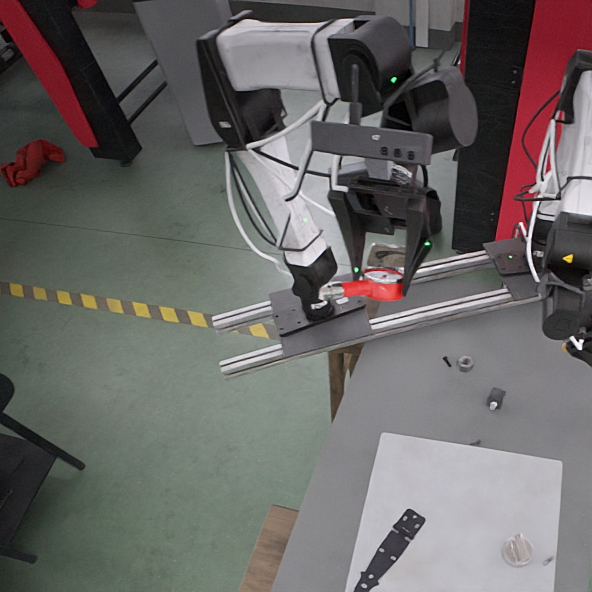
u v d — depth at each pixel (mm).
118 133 1882
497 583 739
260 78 465
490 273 1805
